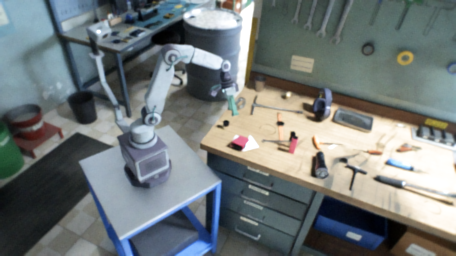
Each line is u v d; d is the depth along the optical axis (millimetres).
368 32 1505
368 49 1482
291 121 1645
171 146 1632
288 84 1866
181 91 3464
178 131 2898
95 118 2947
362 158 1439
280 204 1540
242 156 1412
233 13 3181
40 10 2499
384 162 1424
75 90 3109
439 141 1529
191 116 3096
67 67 2927
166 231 1785
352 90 1740
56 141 2708
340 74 1695
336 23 1545
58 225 2053
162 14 3184
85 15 2863
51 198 2218
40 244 1941
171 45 1120
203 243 1841
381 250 1779
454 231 1142
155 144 1330
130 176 1394
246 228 1815
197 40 2901
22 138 2559
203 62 1187
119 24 2910
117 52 2486
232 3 5386
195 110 3183
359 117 1700
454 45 1381
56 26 2643
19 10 2343
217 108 3230
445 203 1247
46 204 2175
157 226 1808
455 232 1139
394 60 1529
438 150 1510
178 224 1826
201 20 2991
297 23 1631
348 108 1772
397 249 1728
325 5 1518
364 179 1332
